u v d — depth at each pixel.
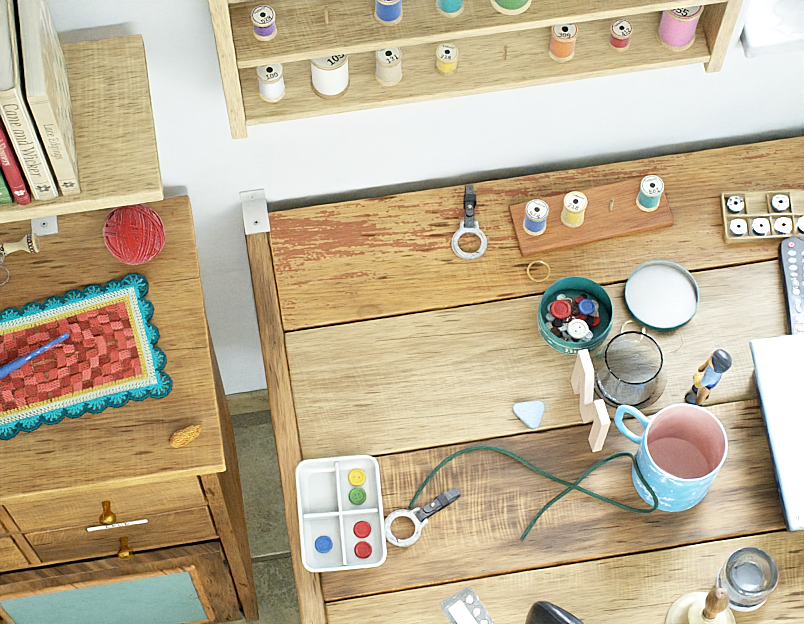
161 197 1.835
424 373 2.242
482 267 2.299
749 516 2.173
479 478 2.190
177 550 2.430
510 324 2.268
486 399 2.229
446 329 2.265
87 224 2.230
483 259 2.303
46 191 1.800
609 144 2.355
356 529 2.157
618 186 2.331
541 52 2.028
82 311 2.181
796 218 2.324
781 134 2.411
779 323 2.271
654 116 2.303
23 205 1.815
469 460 2.199
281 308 2.276
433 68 2.019
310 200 2.364
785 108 2.342
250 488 2.976
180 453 2.116
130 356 2.162
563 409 2.225
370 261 2.301
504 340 2.260
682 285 2.288
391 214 2.327
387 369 2.244
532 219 2.261
